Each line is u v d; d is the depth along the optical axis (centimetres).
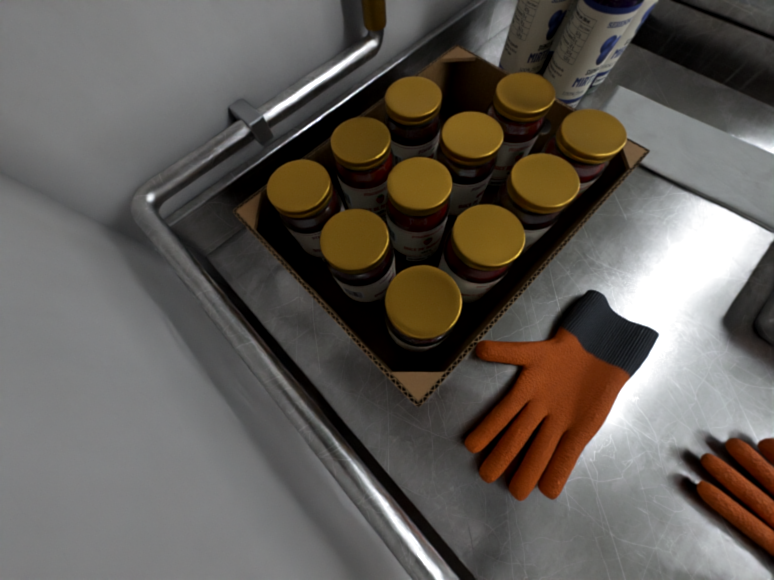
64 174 22.2
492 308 31.8
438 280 20.9
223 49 24.0
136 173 25.6
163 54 21.6
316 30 28.4
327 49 30.5
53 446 9.7
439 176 24.1
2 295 12.6
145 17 19.7
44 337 12.6
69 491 9.1
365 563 18.5
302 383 37.3
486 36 47.1
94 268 19.8
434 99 27.2
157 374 16.6
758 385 28.5
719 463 24.9
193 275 21.5
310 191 24.1
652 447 27.0
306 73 30.7
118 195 25.8
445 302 20.3
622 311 31.6
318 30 28.5
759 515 24.2
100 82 20.2
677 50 46.9
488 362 30.3
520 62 38.7
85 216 24.8
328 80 29.5
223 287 42.8
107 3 18.1
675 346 30.1
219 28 22.9
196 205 30.6
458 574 29.5
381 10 28.1
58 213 21.6
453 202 30.7
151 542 9.8
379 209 32.0
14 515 7.7
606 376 27.9
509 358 28.6
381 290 27.6
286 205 23.7
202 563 10.6
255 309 33.5
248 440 18.6
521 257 33.8
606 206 36.3
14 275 13.9
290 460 20.8
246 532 13.1
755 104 41.1
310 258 34.9
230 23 23.2
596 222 35.6
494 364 30.2
